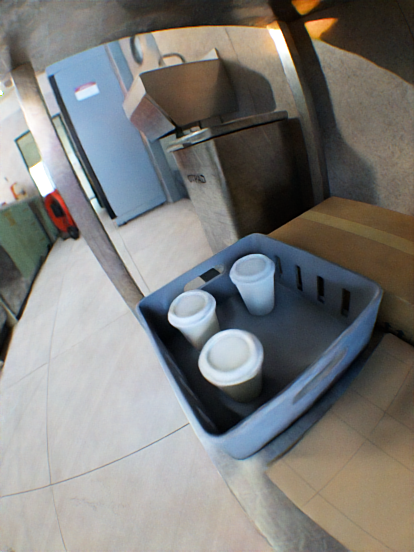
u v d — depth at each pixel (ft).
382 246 1.143
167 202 7.786
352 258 1.167
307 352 1.127
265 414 0.636
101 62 4.542
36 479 1.339
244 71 1.915
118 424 1.806
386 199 1.525
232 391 0.913
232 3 0.716
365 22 0.591
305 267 1.261
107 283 4.231
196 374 1.261
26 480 1.315
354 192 1.808
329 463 0.608
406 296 0.824
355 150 1.533
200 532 0.904
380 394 0.726
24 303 5.352
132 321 3.014
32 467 1.462
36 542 0.684
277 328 1.329
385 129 1.158
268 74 1.714
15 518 0.861
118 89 5.268
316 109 1.593
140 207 7.323
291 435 0.837
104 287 4.141
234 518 0.952
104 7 0.472
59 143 0.926
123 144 6.191
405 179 1.253
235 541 0.803
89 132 5.533
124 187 6.803
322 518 0.439
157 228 5.774
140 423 1.770
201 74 2.033
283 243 1.345
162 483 1.276
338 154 1.719
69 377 2.490
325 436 0.704
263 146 1.765
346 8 0.587
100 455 1.558
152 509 1.100
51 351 3.067
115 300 3.612
